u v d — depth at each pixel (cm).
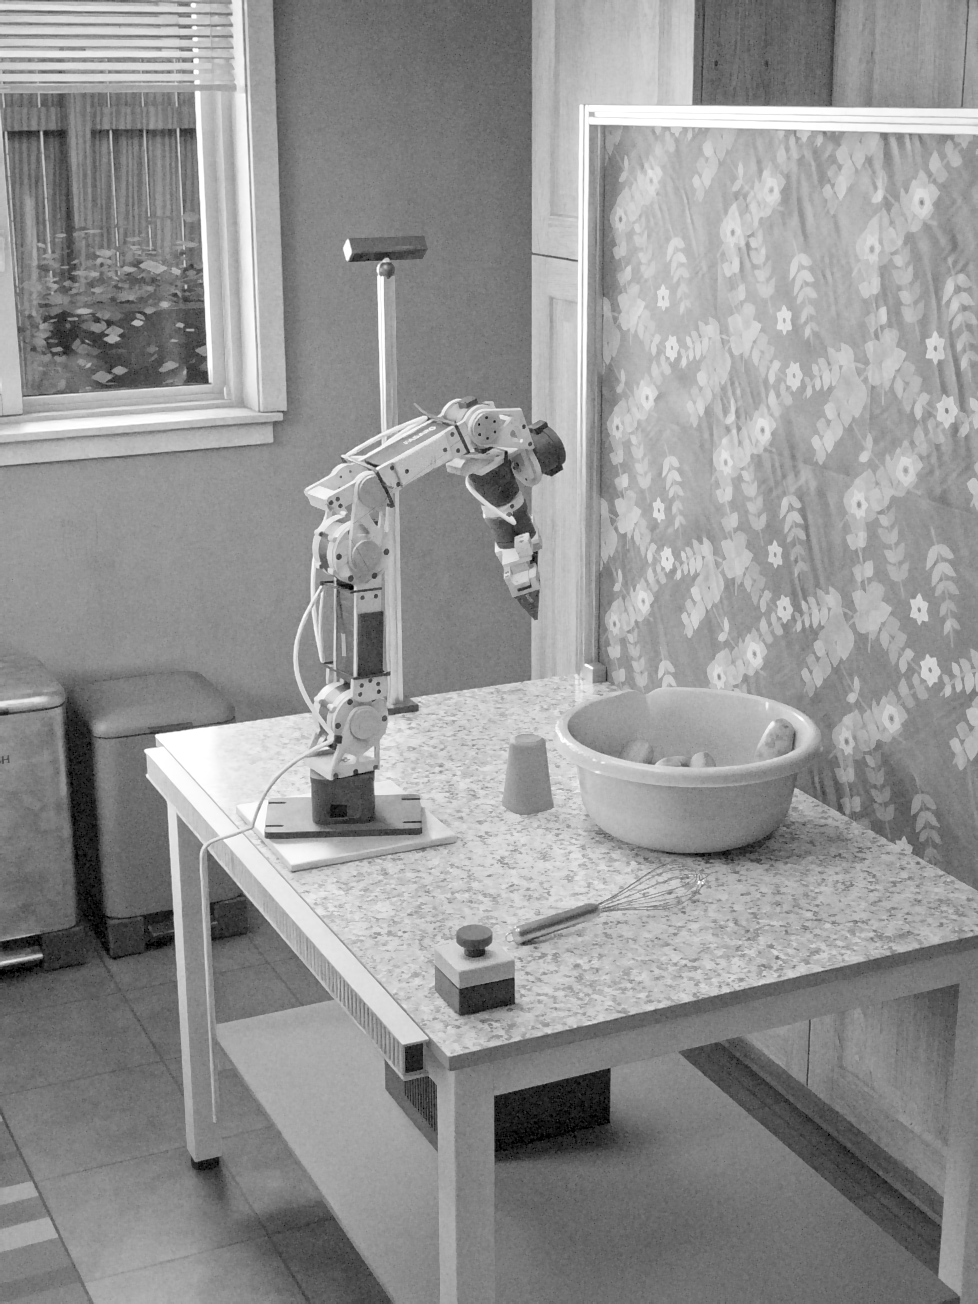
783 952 219.6
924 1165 287.1
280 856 246.2
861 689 253.4
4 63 369.4
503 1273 245.6
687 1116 282.8
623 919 228.6
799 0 313.1
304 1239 293.5
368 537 244.2
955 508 230.7
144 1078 341.7
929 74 297.1
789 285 256.9
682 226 280.2
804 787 269.1
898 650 244.8
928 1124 285.8
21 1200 303.4
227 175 399.5
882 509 244.2
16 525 389.7
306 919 229.8
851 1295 240.7
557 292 362.1
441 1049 198.2
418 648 436.1
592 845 251.0
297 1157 272.8
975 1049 231.3
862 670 252.7
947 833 240.3
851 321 245.2
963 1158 236.3
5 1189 306.5
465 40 403.4
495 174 414.1
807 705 265.8
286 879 241.1
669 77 316.6
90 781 384.2
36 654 398.5
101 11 372.9
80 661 402.9
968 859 237.0
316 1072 296.1
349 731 249.8
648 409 296.2
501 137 412.5
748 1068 344.0
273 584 416.9
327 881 240.1
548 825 258.0
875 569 247.2
